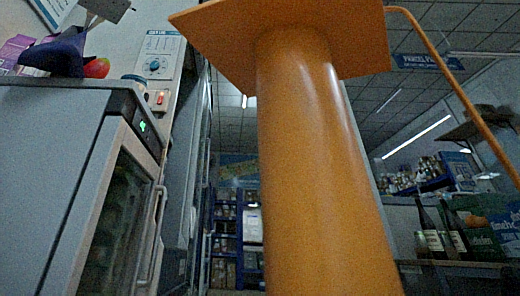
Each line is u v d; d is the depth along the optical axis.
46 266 0.438
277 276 0.250
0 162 0.543
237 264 6.335
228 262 6.685
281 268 0.250
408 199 1.661
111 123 0.602
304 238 0.250
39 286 0.422
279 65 0.392
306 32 0.428
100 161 0.546
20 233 0.462
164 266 0.867
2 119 0.607
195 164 1.707
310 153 0.297
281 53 0.404
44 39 0.869
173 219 1.463
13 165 0.539
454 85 0.317
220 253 6.476
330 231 0.248
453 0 3.400
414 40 4.028
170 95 1.206
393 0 3.436
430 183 4.664
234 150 8.487
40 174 0.527
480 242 1.263
